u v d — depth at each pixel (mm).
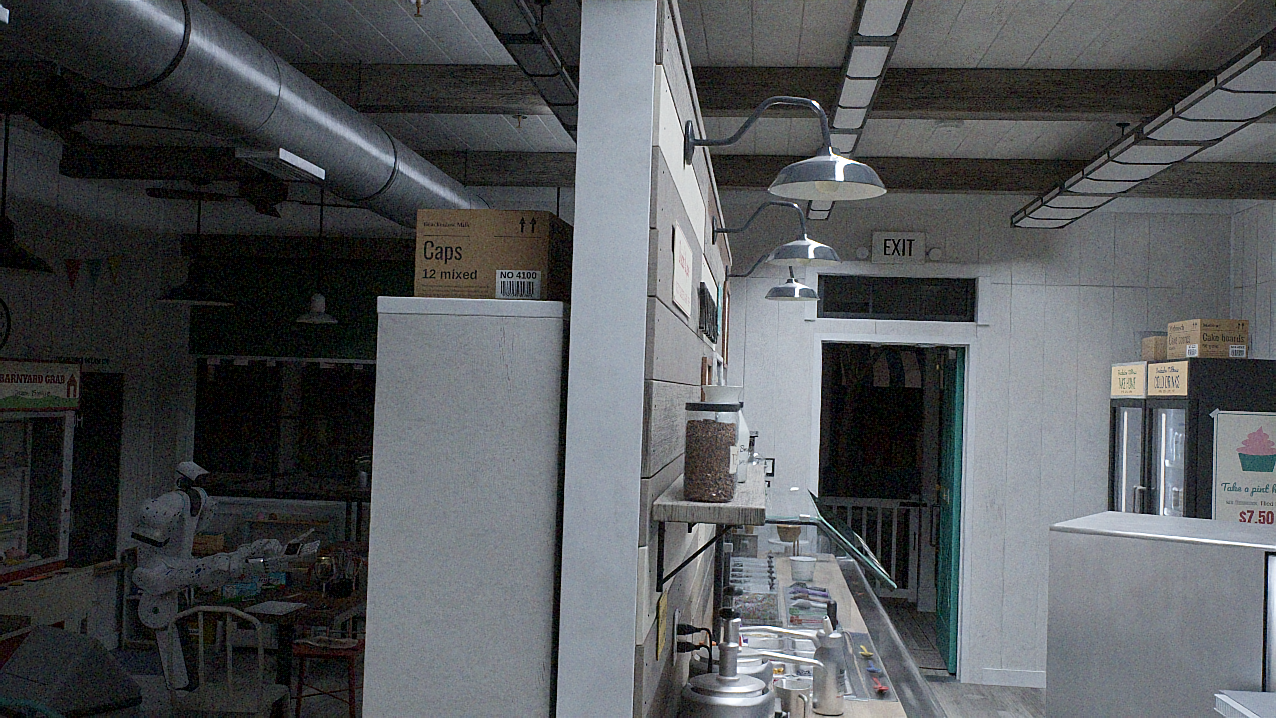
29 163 6565
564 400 2119
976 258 7485
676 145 2423
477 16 4205
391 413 2097
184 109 3307
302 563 7762
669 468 2498
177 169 6769
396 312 2102
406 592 2085
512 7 3353
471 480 2080
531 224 2193
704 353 3791
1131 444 7275
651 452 2036
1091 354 7402
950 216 7507
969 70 4641
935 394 9919
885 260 7488
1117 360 7387
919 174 6377
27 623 4768
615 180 2045
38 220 6661
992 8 3933
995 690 7252
